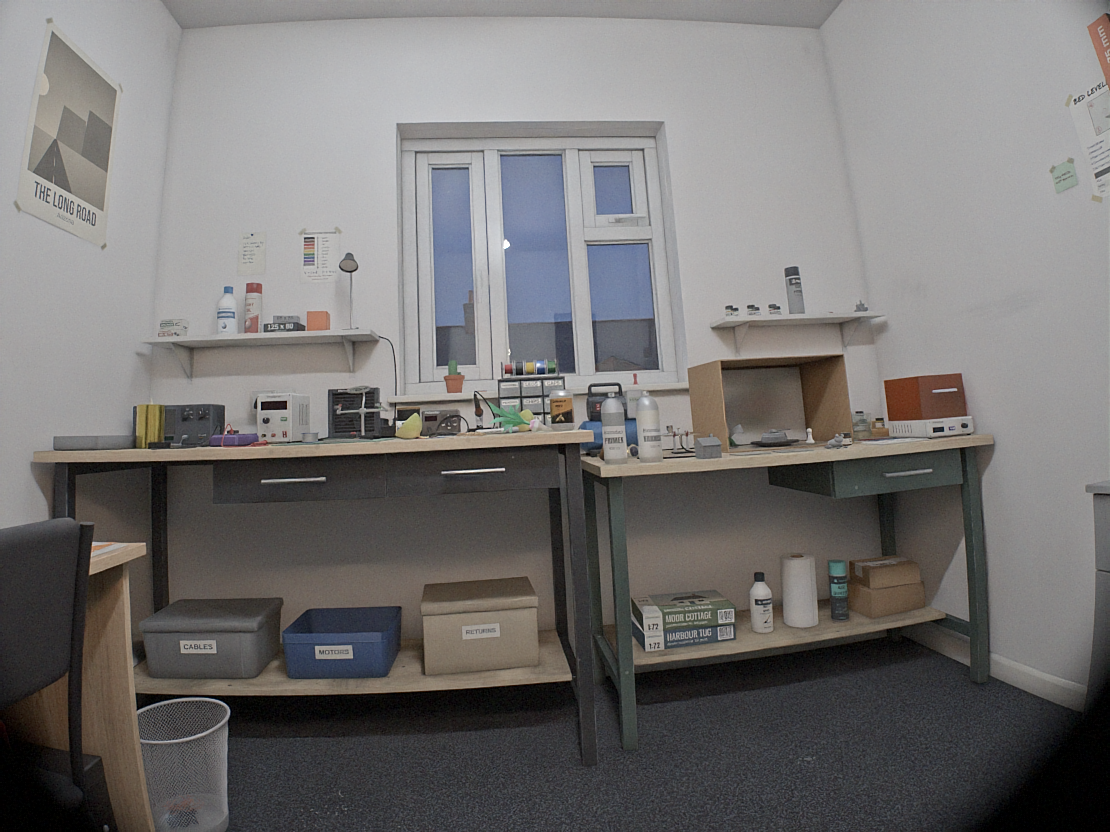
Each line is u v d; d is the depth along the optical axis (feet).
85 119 5.526
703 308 7.478
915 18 6.323
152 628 5.209
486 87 7.737
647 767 4.661
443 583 6.304
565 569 6.828
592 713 4.807
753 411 6.970
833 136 8.049
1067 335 4.711
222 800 4.013
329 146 7.434
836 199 7.889
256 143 7.365
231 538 6.579
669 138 7.827
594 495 6.748
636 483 7.054
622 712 5.011
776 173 7.874
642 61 7.989
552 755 4.957
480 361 7.622
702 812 3.969
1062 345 4.768
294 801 4.251
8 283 4.484
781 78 8.133
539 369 6.519
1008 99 5.165
